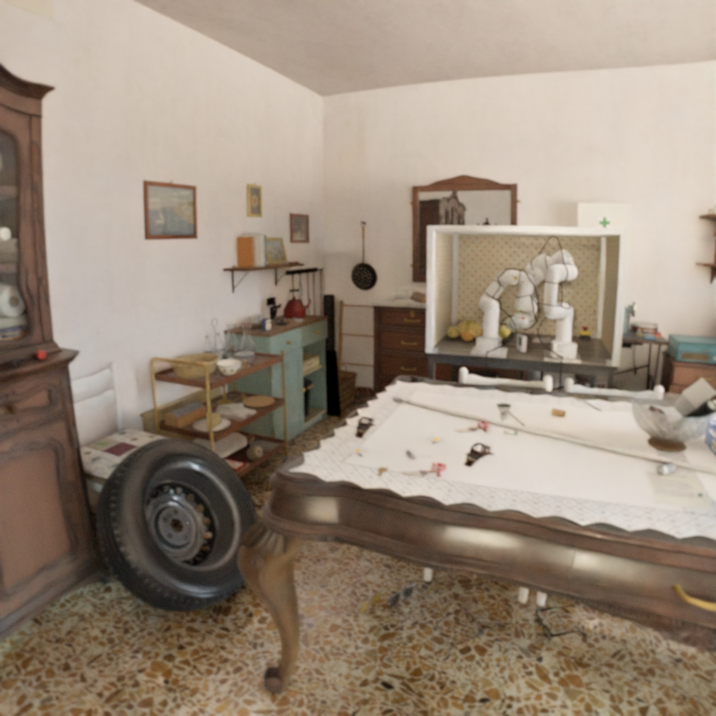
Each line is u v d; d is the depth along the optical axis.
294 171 3.872
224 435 2.432
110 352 2.375
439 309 2.969
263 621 1.698
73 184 2.088
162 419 2.692
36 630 1.573
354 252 4.312
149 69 2.410
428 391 1.893
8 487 1.468
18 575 1.496
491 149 3.661
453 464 1.254
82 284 2.191
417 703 1.329
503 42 2.867
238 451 2.881
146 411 2.619
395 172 4.030
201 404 2.689
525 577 0.954
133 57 2.301
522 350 2.672
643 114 3.132
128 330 2.476
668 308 3.281
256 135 3.363
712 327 3.161
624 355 3.474
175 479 1.931
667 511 0.952
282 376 2.936
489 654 1.506
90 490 2.281
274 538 1.226
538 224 3.607
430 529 1.063
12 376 1.428
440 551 1.046
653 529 0.894
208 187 2.960
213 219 3.032
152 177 2.533
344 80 3.740
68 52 1.962
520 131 3.539
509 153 3.607
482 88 3.600
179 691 1.365
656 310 3.322
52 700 1.307
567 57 3.030
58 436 1.639
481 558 1.013
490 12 2.460
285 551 1.202
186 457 1.914
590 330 3.071
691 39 2.594
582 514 0.971
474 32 2.743
